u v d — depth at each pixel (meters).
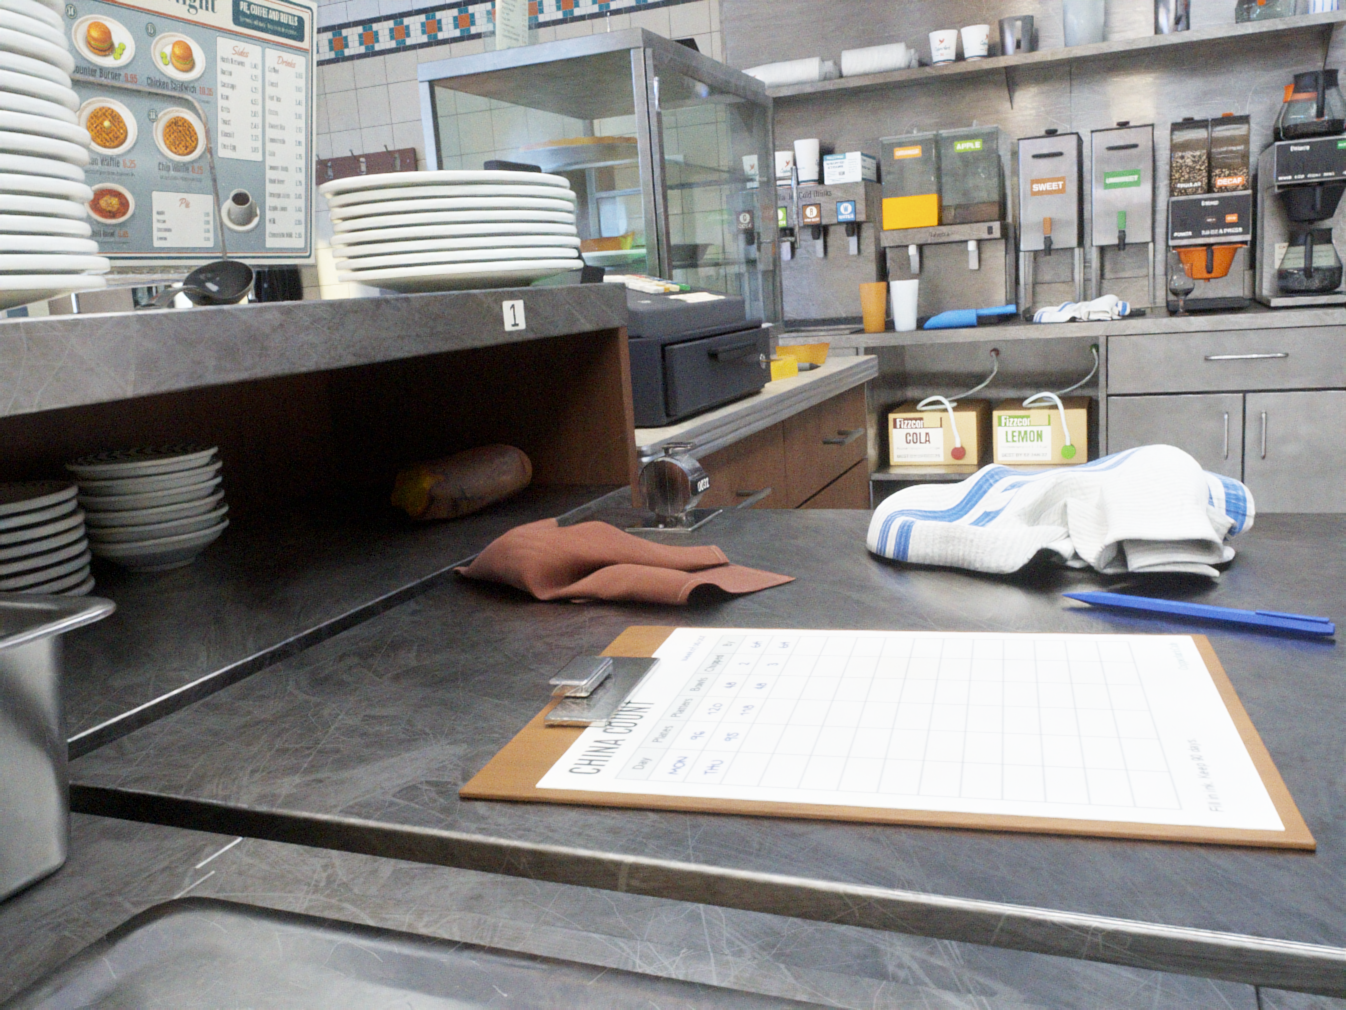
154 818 0.507
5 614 0.449
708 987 0.323
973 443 3.547
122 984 0.352
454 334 0.894
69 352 0.574
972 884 0.383
